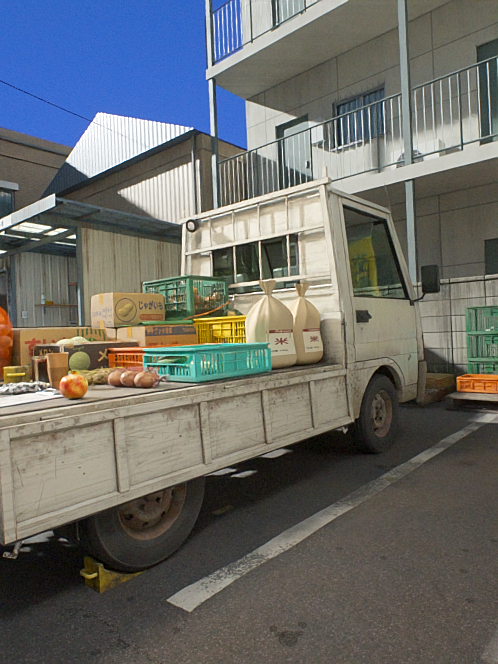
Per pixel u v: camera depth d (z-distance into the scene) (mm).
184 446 1779
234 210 3355
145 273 7080
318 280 2921
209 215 3474
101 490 1508
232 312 3153
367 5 7540
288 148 9808
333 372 2600
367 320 3010
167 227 6977
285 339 2513
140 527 1744
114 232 6686
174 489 1875
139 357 2621
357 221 3626
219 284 3303
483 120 7318
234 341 2826
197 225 3521
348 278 2898
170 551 1792
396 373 3343
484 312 5059
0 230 6753
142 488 1608
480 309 5086
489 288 5465
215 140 9496
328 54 8849
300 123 9592
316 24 7960
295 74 9497
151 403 1671
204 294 3191
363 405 3010
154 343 2742
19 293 7783
